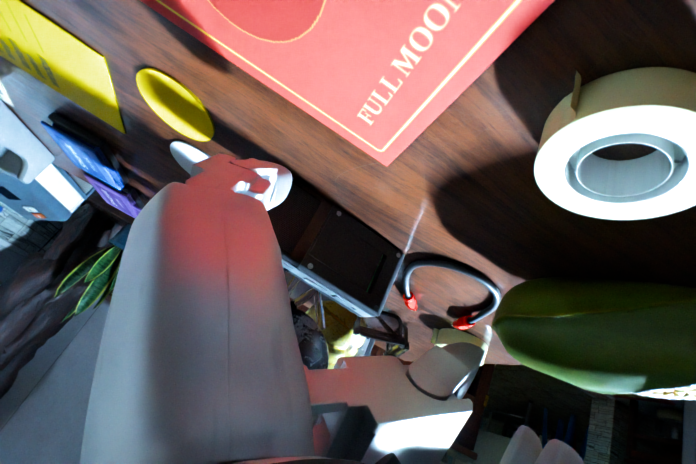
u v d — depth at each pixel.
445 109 0.154
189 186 0.096
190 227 0.078
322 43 0.151
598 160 0.139
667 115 0.099
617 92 0.107
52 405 1.451
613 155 0.137
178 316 0.062
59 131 0.358
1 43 0.282
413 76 0.145
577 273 0.208
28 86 0.339
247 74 0.190
